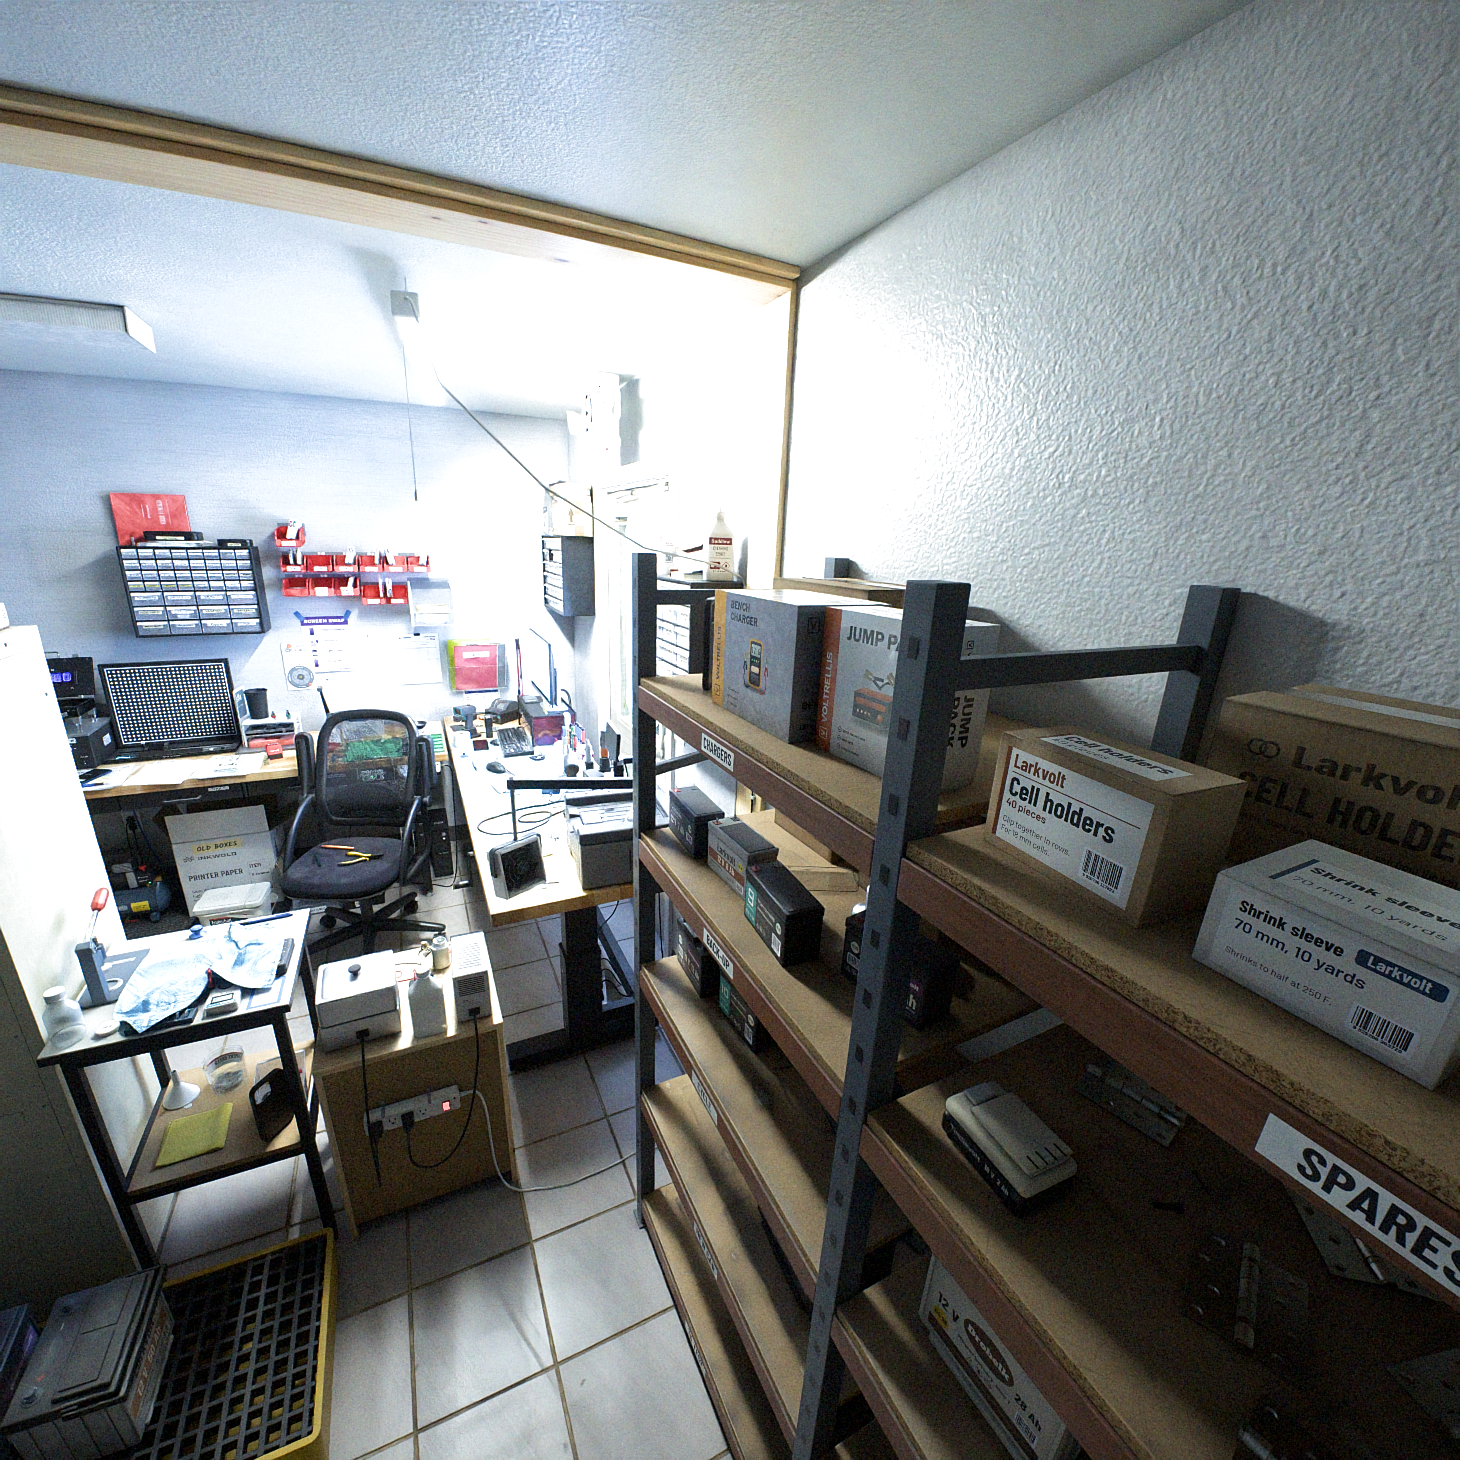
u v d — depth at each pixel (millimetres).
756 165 1031
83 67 805
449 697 3615
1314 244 640
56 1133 1307
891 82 823
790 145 973
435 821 3459
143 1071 1647
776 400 1562
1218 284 724
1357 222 607
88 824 1531
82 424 2614
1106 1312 512
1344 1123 313
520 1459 1249
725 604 999
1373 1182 300
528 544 3566
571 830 1948
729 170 1048
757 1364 1062
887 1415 714
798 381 1503
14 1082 1246
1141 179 783
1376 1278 530
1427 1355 474
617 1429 1304
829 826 705
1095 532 896
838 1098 744
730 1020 1281
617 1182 1842
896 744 592
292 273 1519
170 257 1423
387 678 3443
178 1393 1301
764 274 1414
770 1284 1156
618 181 1093
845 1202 753
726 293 1493
